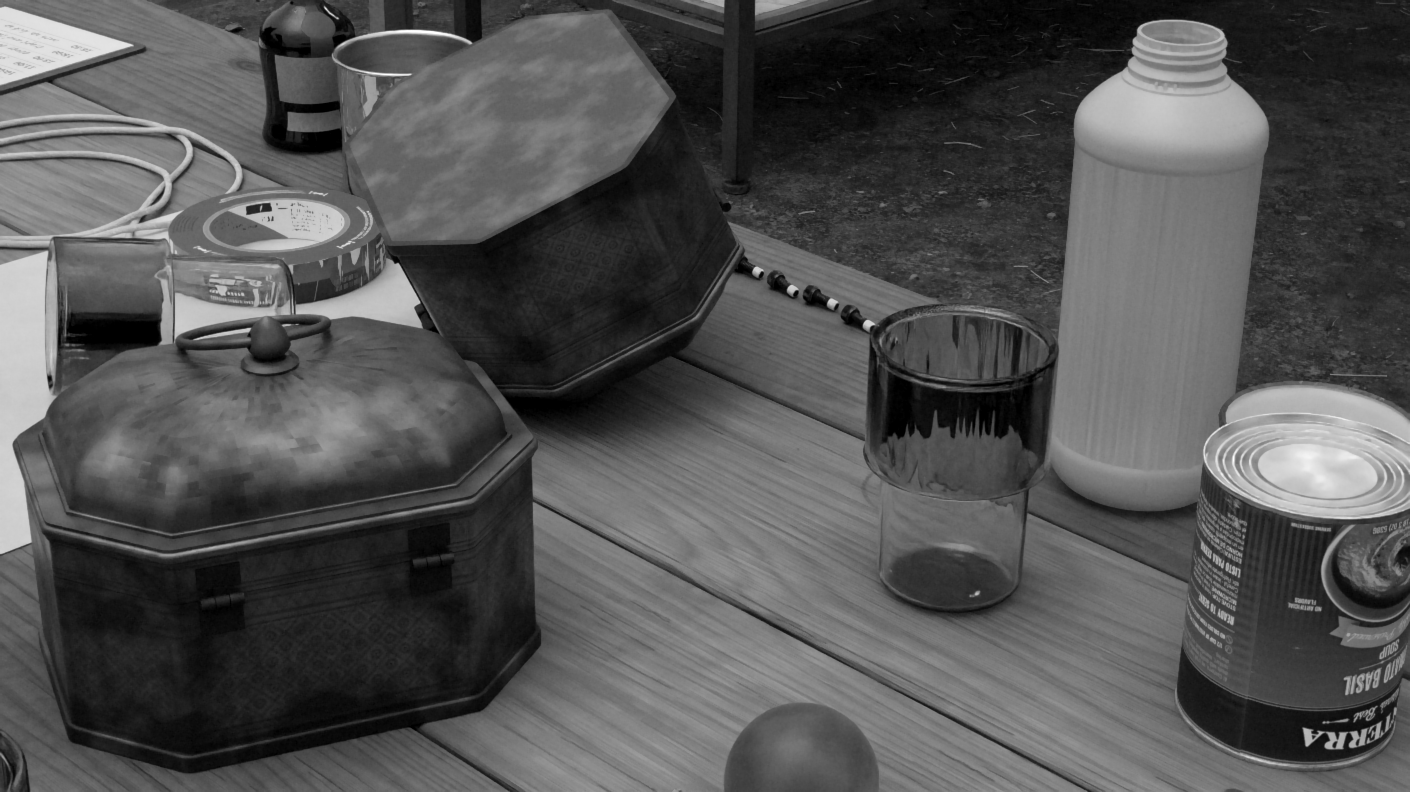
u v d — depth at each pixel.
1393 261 3.484
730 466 1.153
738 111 3.628
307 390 0.927
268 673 0.915
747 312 1.318
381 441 0.913
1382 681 0.920
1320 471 0.918
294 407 0.917
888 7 3.812
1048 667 0.993
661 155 1.132
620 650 1.002
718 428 1.189
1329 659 0.905
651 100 1.145
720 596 1.047
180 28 1.775
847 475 1.146
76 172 1.502
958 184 3.744
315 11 1.511
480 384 0.967
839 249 3.498
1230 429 0.948
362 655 0.928
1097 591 1.050
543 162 1.137
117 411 0.916
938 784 0.917
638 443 1.173
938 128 3.977
